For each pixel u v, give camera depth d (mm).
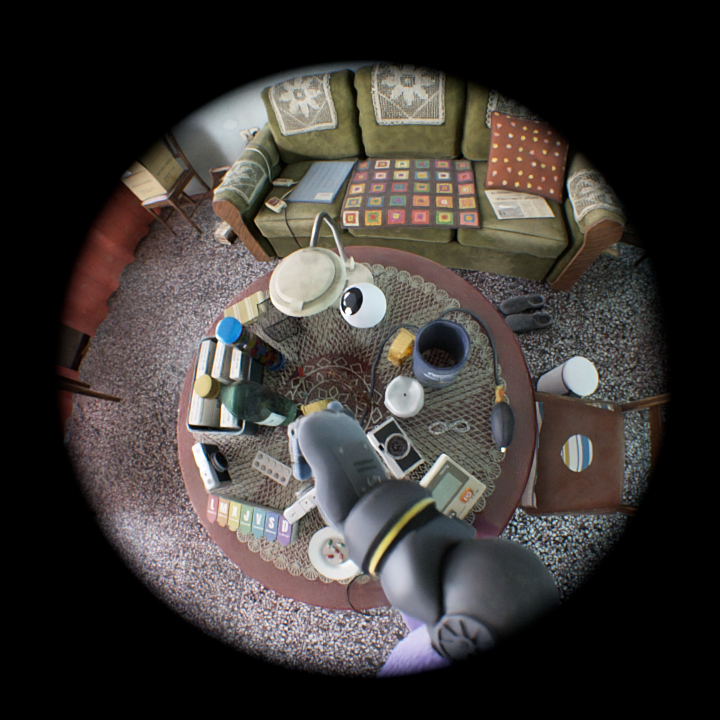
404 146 1155
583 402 755
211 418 573
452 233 1122
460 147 1112
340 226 1229
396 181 1173
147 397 1584
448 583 101
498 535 461
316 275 405
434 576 105
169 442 1453
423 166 1184
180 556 1230
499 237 1042
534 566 96
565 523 995
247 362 590
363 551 126
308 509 462
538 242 996
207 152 1652
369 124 1079
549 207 1005
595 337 1216
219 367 565
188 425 550
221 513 514
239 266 1763
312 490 470
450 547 129
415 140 1111
